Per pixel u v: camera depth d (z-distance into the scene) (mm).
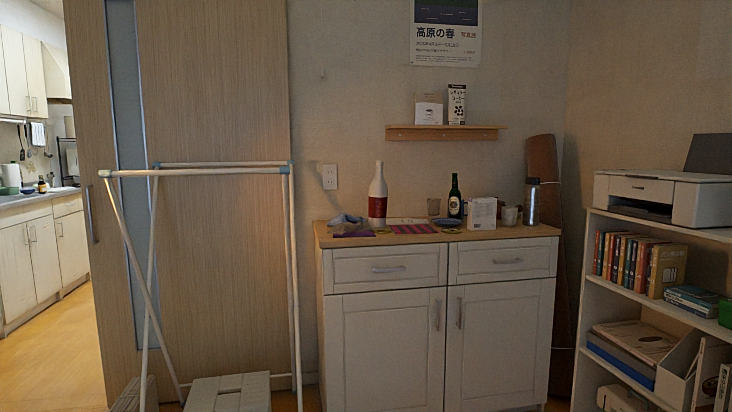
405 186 1990
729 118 1298
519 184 2107
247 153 1780
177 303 1817
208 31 1677
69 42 1585
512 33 1980
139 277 1394
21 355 2306
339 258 1495
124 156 1699
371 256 1517
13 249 2597
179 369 1862
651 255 1297
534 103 2057
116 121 1673
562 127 2107
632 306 1617
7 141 3387
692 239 1406
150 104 1676
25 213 2734
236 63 1717
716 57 1330
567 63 2060
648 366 1311
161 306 1805
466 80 1970
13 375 2099
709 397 1151
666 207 1354
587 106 1937
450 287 1596
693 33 1404
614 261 1441
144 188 1732
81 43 1594
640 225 1566
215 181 1771
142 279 1405
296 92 1827
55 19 3580
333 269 1497
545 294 1685
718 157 1304
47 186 3173
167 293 1802
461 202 1870
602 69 1833
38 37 3321
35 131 3249
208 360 1882
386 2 1844
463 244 1580
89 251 1713
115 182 1694
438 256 1570
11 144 3437
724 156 1285
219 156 1759
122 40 1633
